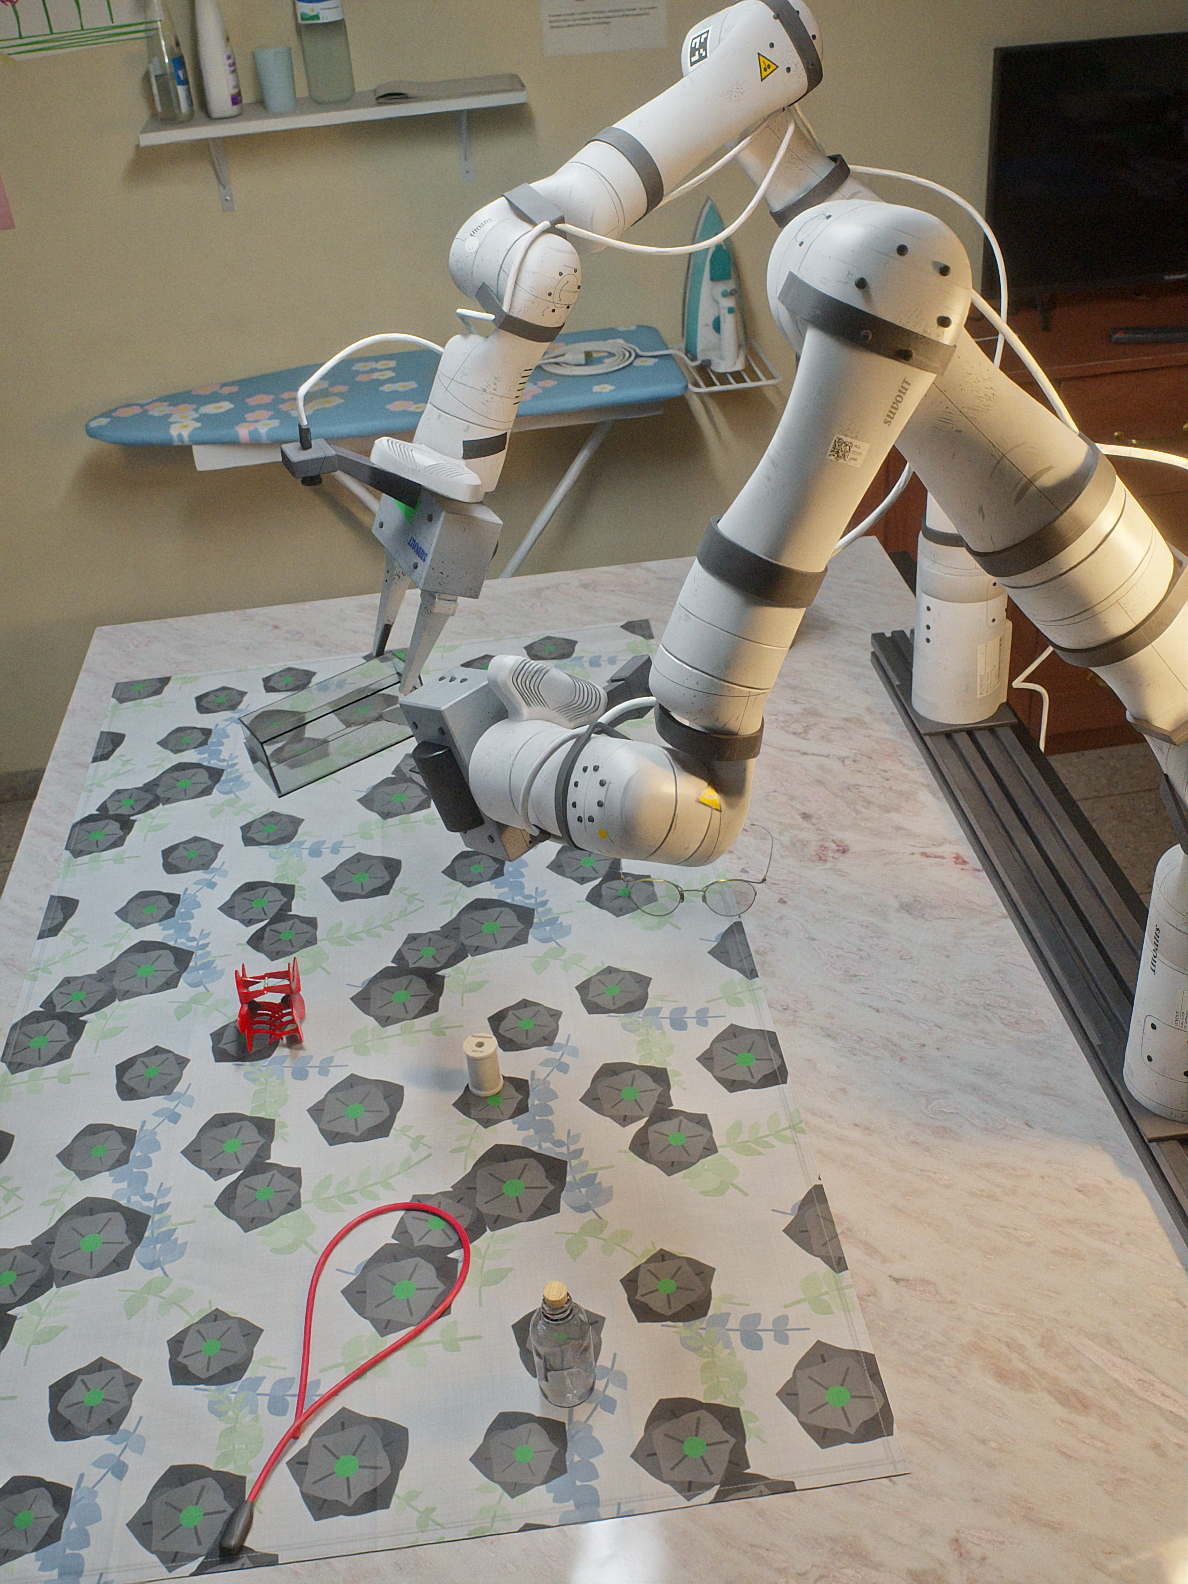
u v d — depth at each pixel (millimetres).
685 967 1387
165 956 1457
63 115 2528
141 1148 1248
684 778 893
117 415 2609
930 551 1519
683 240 2781
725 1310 1075
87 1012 1397
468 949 1432
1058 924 1346
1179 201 2697
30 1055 1353
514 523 3038
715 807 902
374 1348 1070
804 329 804
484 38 2552
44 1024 1387
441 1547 944
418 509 1240
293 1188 1201
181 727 1818
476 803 1079
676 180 1235
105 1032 1372
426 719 1071
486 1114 1252
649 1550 932
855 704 1747
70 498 2888
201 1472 998
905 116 2712
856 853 1512
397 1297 1106
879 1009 1323
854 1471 965
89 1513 978
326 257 2713
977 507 886
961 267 781
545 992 1373
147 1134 1261
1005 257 2713
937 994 1333
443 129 2623
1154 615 908
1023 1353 1028
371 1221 1167
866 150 2735
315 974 1418
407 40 2538
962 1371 1020
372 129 2607
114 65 2498
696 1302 1083
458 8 2522
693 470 3028
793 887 1474
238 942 1466
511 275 1141
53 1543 962
